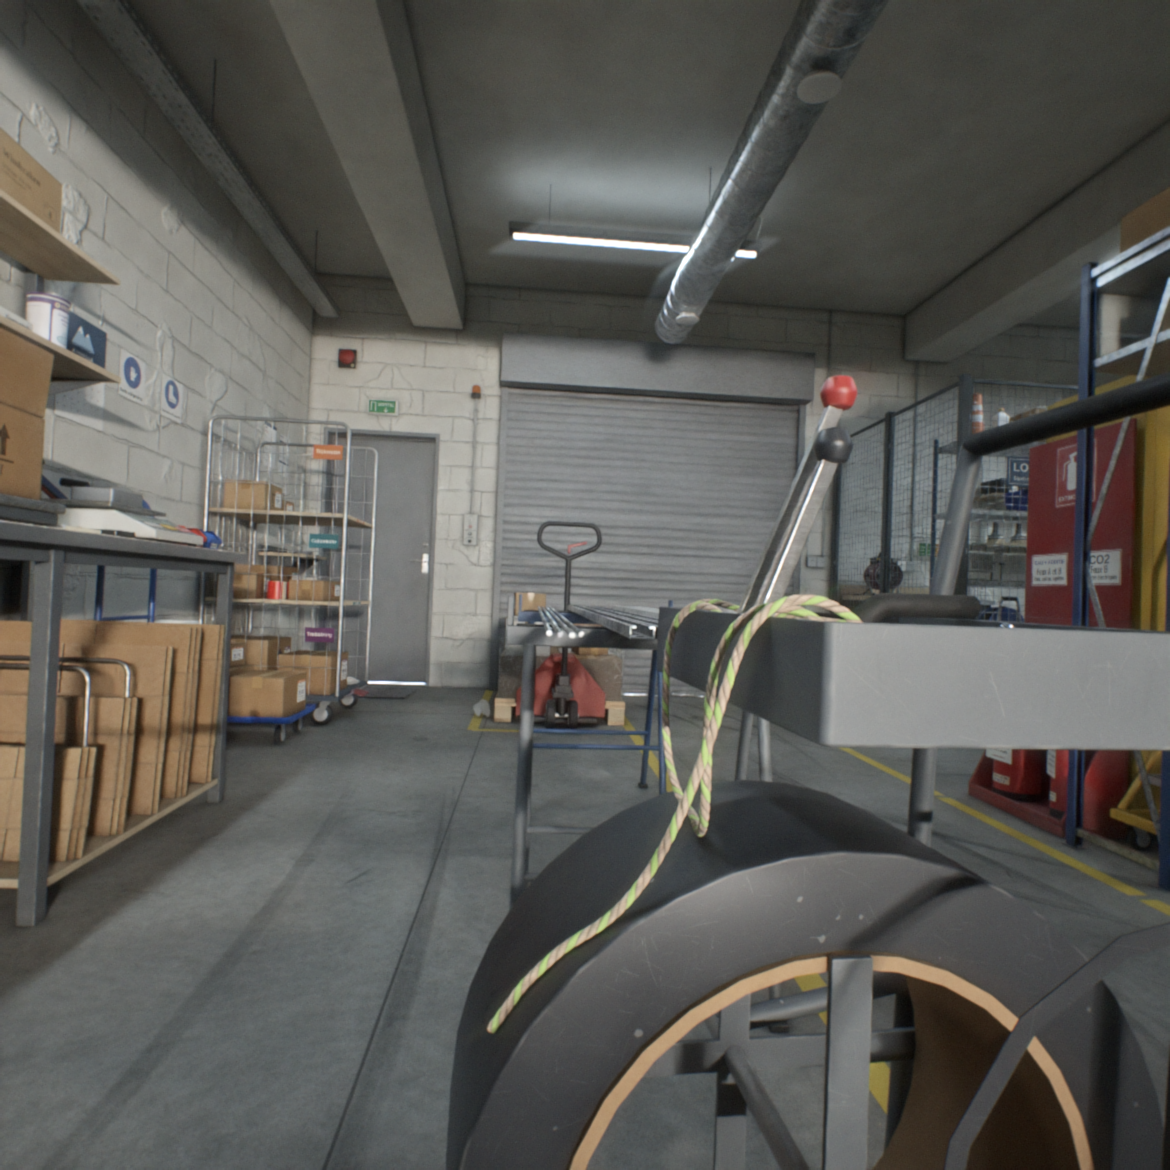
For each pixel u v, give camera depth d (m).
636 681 5.736
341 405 5.659
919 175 4.066
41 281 2.521
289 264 4.509
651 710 2.855
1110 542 2.629
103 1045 1.196
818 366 5.968
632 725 4.358
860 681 0.390
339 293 5.670
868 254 5.004
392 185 3.715
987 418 6.078
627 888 0.515
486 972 0.596
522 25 3.104
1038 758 2.845
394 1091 1.114
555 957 0.488
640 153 3.967
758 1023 0.722
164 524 2.176
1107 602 2.631
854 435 5.632
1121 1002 1.455
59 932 1.566
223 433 4.136
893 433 5.032
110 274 2.505
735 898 0.477
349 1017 1.300
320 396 5.647
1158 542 2.544
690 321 4.572
